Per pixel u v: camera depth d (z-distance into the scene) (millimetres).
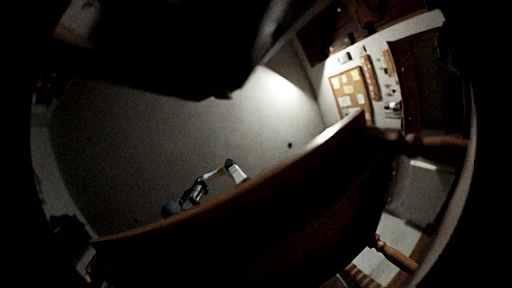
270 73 1734
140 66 81
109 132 1202
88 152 1063
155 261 131
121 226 1280
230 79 233
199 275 108
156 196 1476
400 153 155
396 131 172
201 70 137
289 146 1937
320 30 1216
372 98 1021
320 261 340
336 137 259
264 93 1741
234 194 213
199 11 71
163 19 81
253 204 222
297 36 1603
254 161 1803
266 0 104
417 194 574
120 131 1263
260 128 1776
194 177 1607
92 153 1097
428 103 420
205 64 140
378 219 257
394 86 724
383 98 898
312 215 151
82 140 1001
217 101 1593
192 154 1575
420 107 477
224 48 128
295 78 1842
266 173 236
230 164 580
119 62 59
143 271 100
